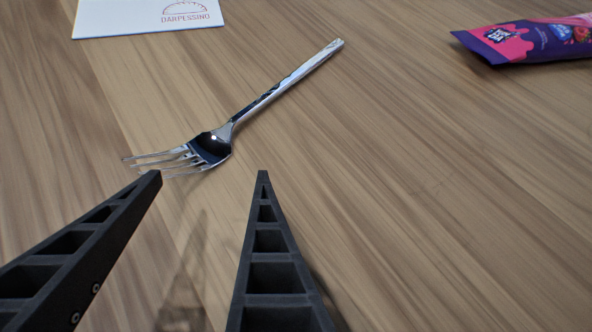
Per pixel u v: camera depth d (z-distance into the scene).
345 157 0.194
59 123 0.195
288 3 0.297
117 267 0.147
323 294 0.146
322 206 0.173
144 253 0.152
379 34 0.277
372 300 0.146
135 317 0.136
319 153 0.195
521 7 0.322
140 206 0.112
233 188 0.176
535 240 0.170
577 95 0.245
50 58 0.229
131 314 0.136
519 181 0.192
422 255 0.161
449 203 0.180
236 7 0.287
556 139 0.215
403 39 0.275
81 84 0.216
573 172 0.199
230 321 0.064
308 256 0.156
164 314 0.137
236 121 0.192
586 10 0.326
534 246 0.168
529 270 0.160
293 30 0.272
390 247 0.162
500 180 0.192
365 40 0.270
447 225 0.172
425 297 0.149
